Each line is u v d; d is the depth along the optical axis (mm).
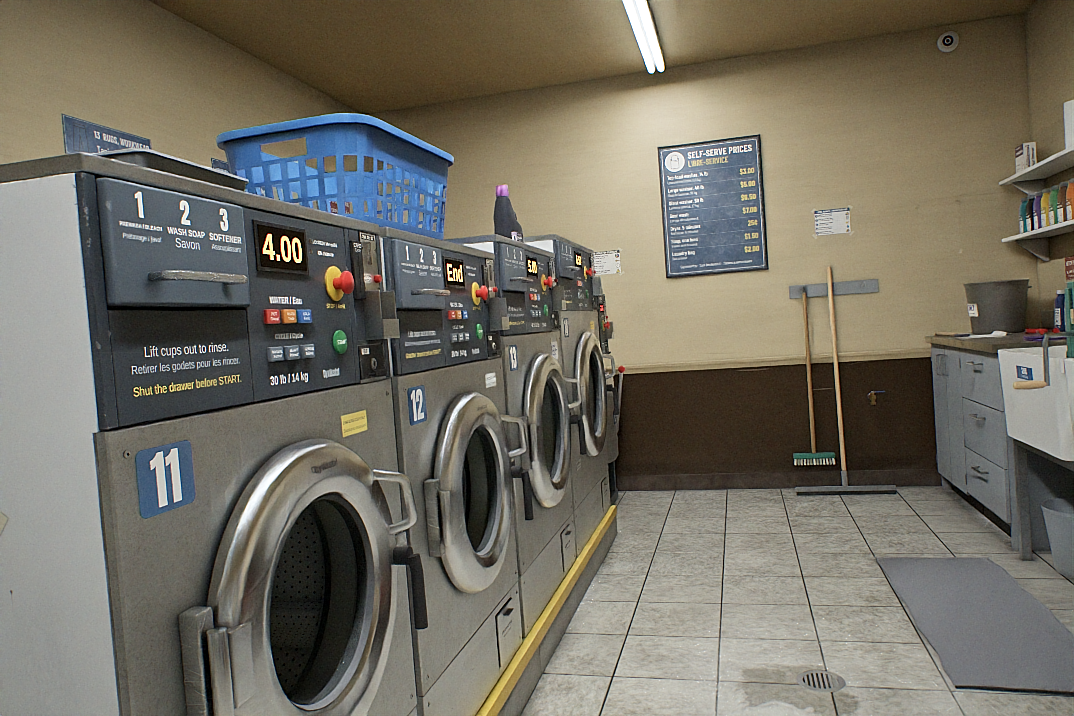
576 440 3296
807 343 4679
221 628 965
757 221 4756
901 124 4532
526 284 2615
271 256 1194
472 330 2089
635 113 4911
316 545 1574
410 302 1672
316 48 4101
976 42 4413
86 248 862
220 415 1059
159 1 3421
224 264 1069
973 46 4418
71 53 2982
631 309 4983
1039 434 2859
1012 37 4367
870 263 4614
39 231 877
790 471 4792
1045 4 4062
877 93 4556
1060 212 3741
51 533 895
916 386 4588
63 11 2958
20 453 900
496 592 2147
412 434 1669
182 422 986
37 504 898
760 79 4713
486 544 2022
